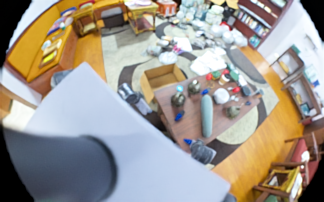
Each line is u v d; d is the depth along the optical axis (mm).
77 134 95
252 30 2116
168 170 91
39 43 1015
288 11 902
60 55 1044
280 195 427
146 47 1704
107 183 66
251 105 738
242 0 1816
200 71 1510
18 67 568
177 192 81
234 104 724
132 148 97
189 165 94
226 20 2341
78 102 111
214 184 85
